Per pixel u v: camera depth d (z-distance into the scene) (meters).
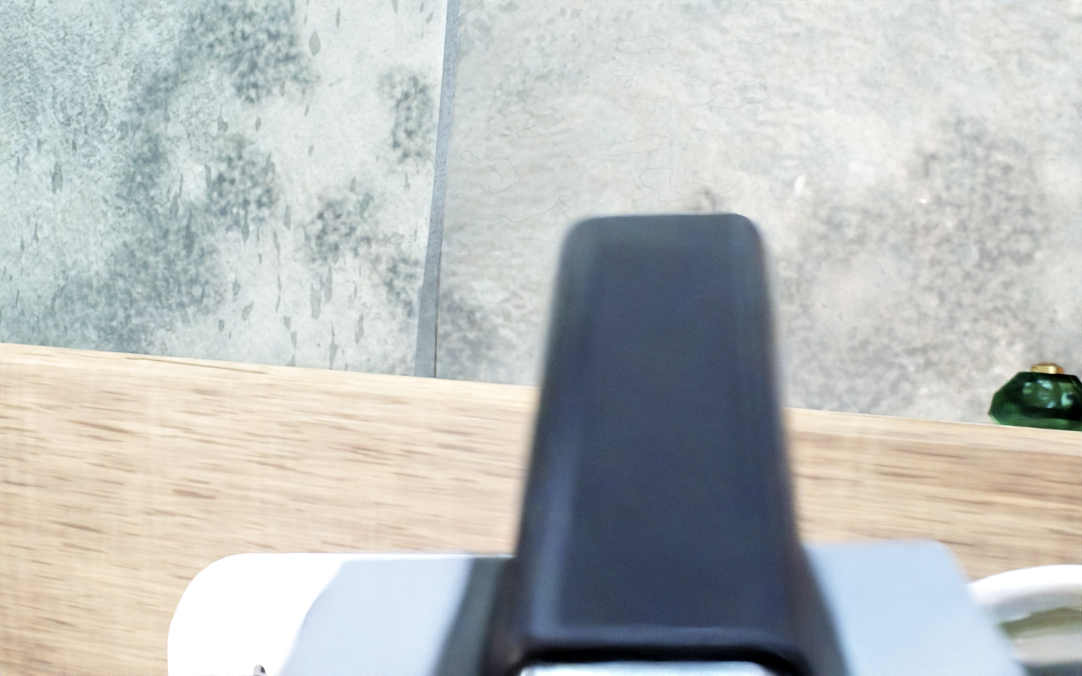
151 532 0.419
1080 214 0.862
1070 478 0.336
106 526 0.424
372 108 1.023
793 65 0.924
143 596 0.419
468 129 0.998
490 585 0.066
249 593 0.325
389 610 0.064
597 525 0.061
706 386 0.070
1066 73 0.868
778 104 0.926
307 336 1.034
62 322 1.105
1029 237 0.872
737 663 0.055
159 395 0.420
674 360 0.072
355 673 0.057
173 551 0.416
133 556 0.420
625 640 0.055
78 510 0.427
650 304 0.078
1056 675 0.066
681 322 0.076
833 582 0.065
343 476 0.399
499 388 0.388
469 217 0.995
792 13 0.925
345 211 1.027
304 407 0.404
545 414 0.069
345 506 0.398
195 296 1.066
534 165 0.981
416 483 0.391
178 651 0.333
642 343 0.074
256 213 1.052
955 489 0.344
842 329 0.907
